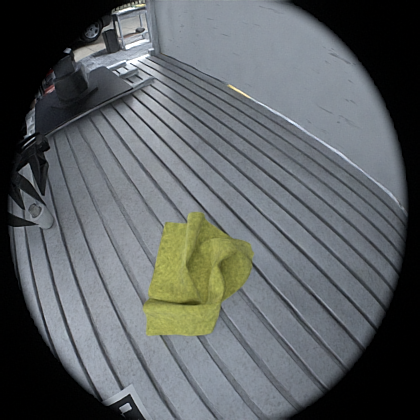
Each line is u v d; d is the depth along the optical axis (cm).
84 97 58.7
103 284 29.9
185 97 62.0
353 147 42.8
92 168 44.1
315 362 23.2
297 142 48.3
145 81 65.8
